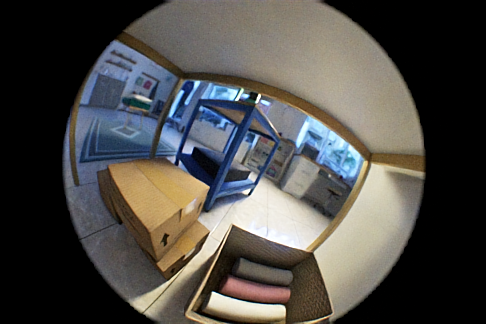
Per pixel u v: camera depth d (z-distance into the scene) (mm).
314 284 137
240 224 571
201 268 230
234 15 62
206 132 2263
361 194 306
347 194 1559
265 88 342
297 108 331
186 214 180
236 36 136
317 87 212
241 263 258
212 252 320
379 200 176
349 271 115
